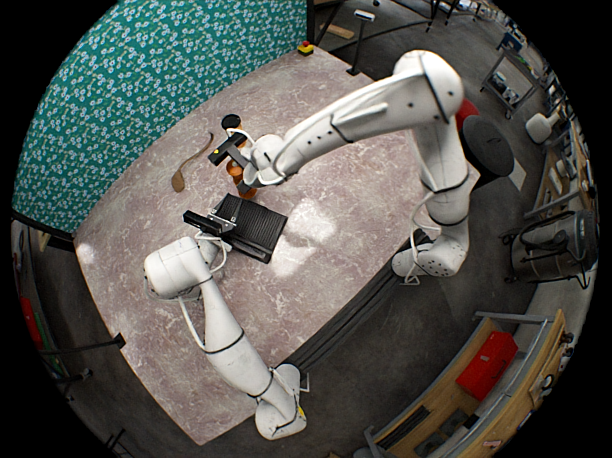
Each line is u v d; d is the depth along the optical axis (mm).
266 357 747
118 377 1324
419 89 210
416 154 296
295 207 880
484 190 1740
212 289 364
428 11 2733
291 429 370
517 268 1381
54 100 341
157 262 321
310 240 850
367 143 952
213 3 572
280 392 397
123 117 719
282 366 679
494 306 1486
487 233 1641
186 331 764
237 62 952
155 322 768
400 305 1517
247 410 691
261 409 413
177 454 1149
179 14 521
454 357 1279
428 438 1048
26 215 460
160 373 714
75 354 1324
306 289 808
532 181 1788
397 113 247
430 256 499
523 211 1695
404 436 1072
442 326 1469
